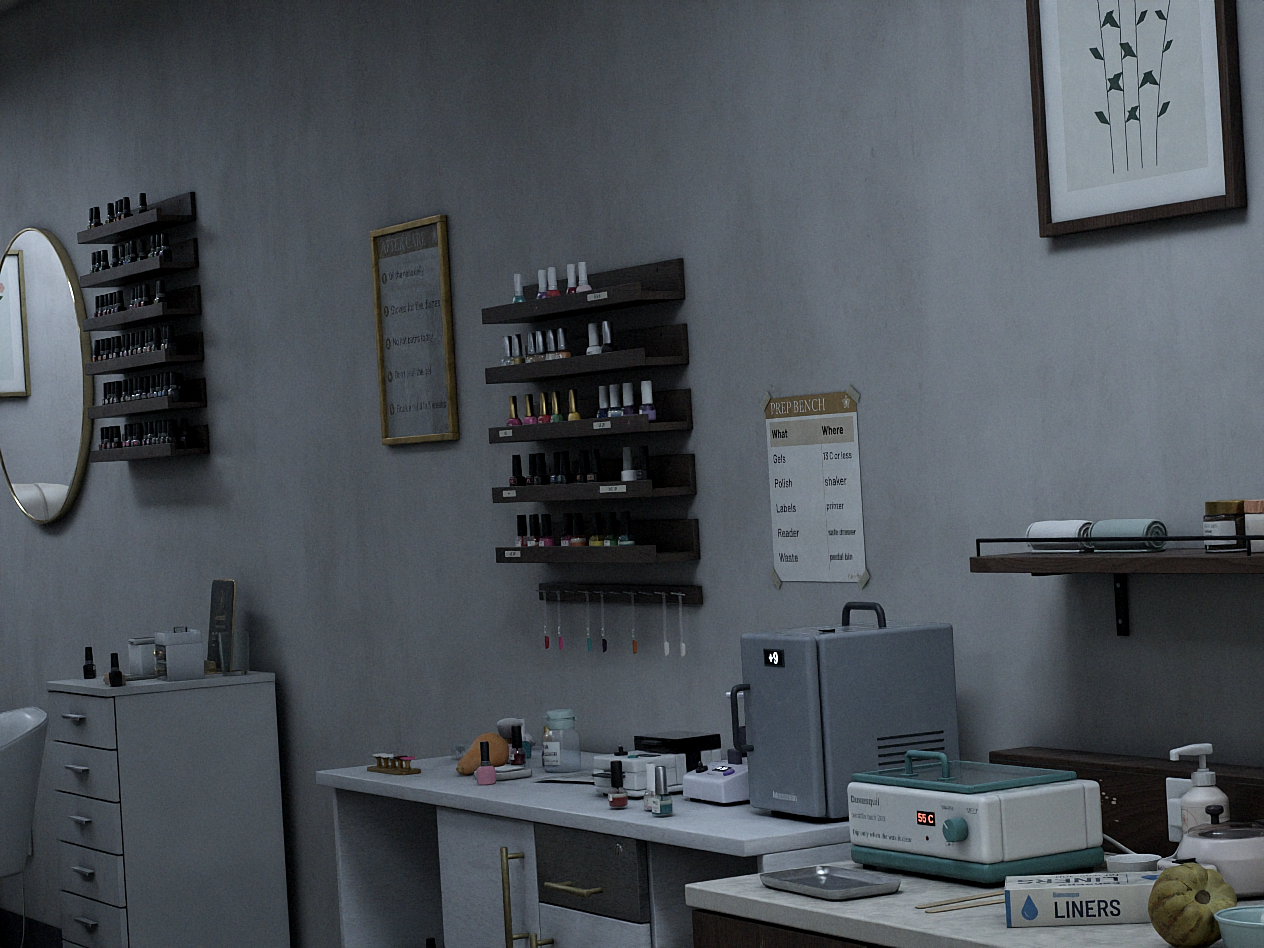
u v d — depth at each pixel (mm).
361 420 5955
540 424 5059
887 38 4251
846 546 4415
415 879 5173
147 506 7089
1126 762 3761
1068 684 3959
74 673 7643
